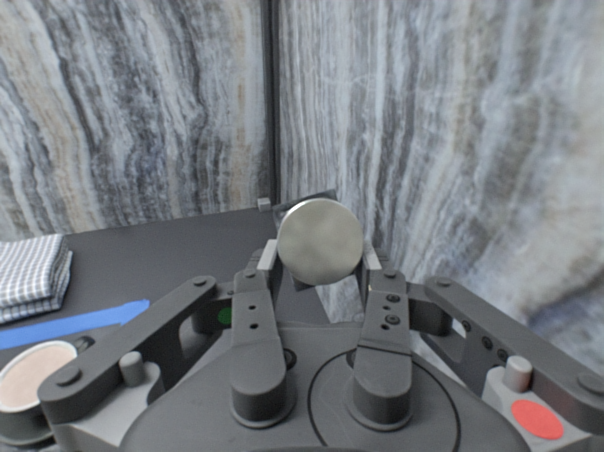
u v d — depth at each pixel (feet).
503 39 0.516
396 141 0.860
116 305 1.812
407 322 0.265
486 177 0.593
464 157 0.637
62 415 0.220
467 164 0.632
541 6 0.453
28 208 2.101
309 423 0.198
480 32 0.555
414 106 0.762
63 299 1.830
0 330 1.652
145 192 2.295
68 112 1.833
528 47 0.480
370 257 0.439
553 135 0.465
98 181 2.137
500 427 0.192
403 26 0.754
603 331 0.443
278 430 0.193
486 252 0.622
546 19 0.449
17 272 1.698
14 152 1.872
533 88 0.482
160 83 1.890
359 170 1.110
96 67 1.743
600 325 0.446
